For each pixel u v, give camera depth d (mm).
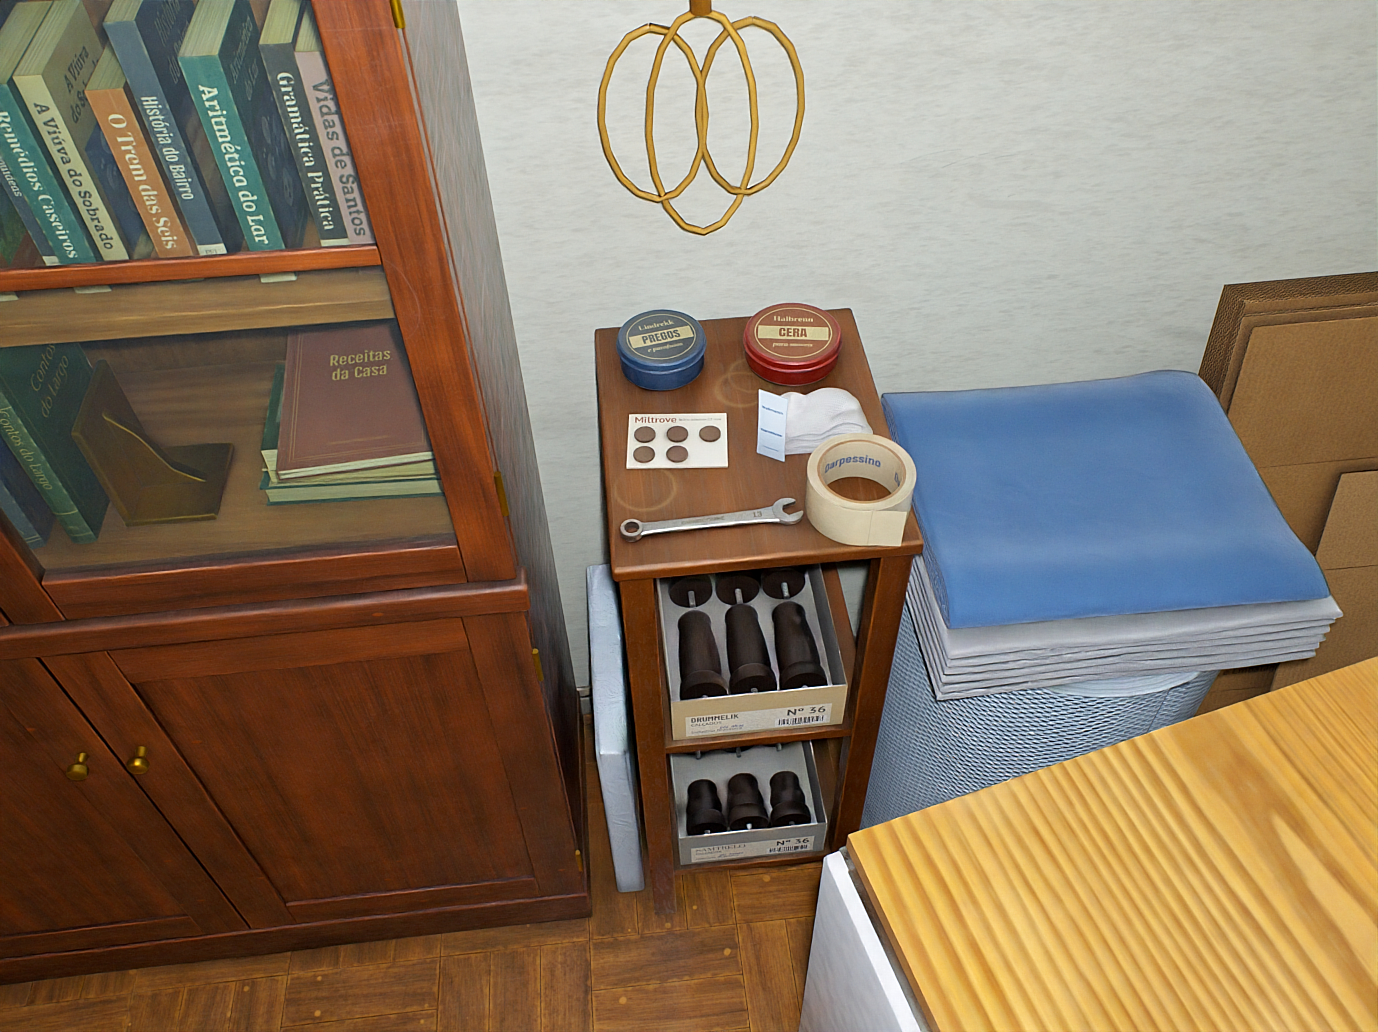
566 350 1309
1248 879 859
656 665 1174
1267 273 1329
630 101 1090
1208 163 1209
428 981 1595
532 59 1051
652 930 1634
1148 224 1259
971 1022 796
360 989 1590
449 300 818
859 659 1233
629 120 1105
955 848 879
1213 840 879
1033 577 1126
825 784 1635
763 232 1216
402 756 1283
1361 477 1422
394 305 817
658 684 1201
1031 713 1223
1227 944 828
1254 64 1129
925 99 1120
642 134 1117
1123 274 1308
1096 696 1178
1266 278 1334
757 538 1067
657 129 1115
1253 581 1125
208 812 1319
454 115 899
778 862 1566
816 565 1393
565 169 1137
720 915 1646
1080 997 805
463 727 1251
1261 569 1130
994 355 1381
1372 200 1267
